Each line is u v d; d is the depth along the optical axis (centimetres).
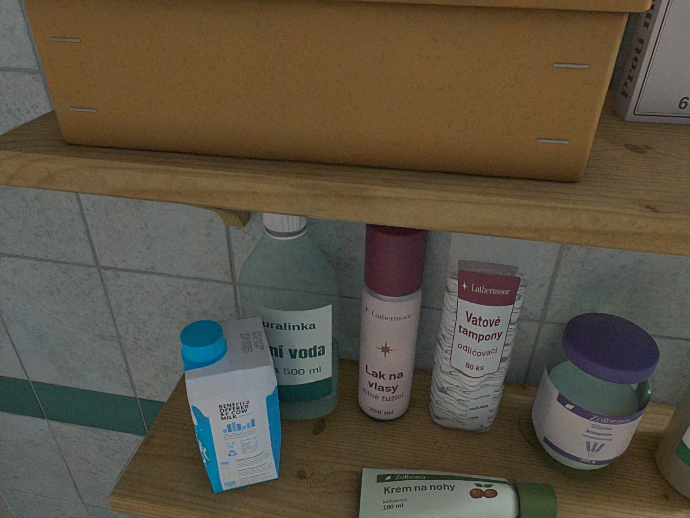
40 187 27.6
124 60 24.8
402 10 21.9
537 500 40.7
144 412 69.9
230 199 25.8
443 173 25.6
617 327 43.2
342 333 56.2
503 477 45.9
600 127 31.4
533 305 50.0
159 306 58.9
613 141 29.6
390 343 45.0
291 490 44.6
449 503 41.2
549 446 45.6
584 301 48.8
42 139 28.4
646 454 48.1
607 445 42.8
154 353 63.3
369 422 50.6
